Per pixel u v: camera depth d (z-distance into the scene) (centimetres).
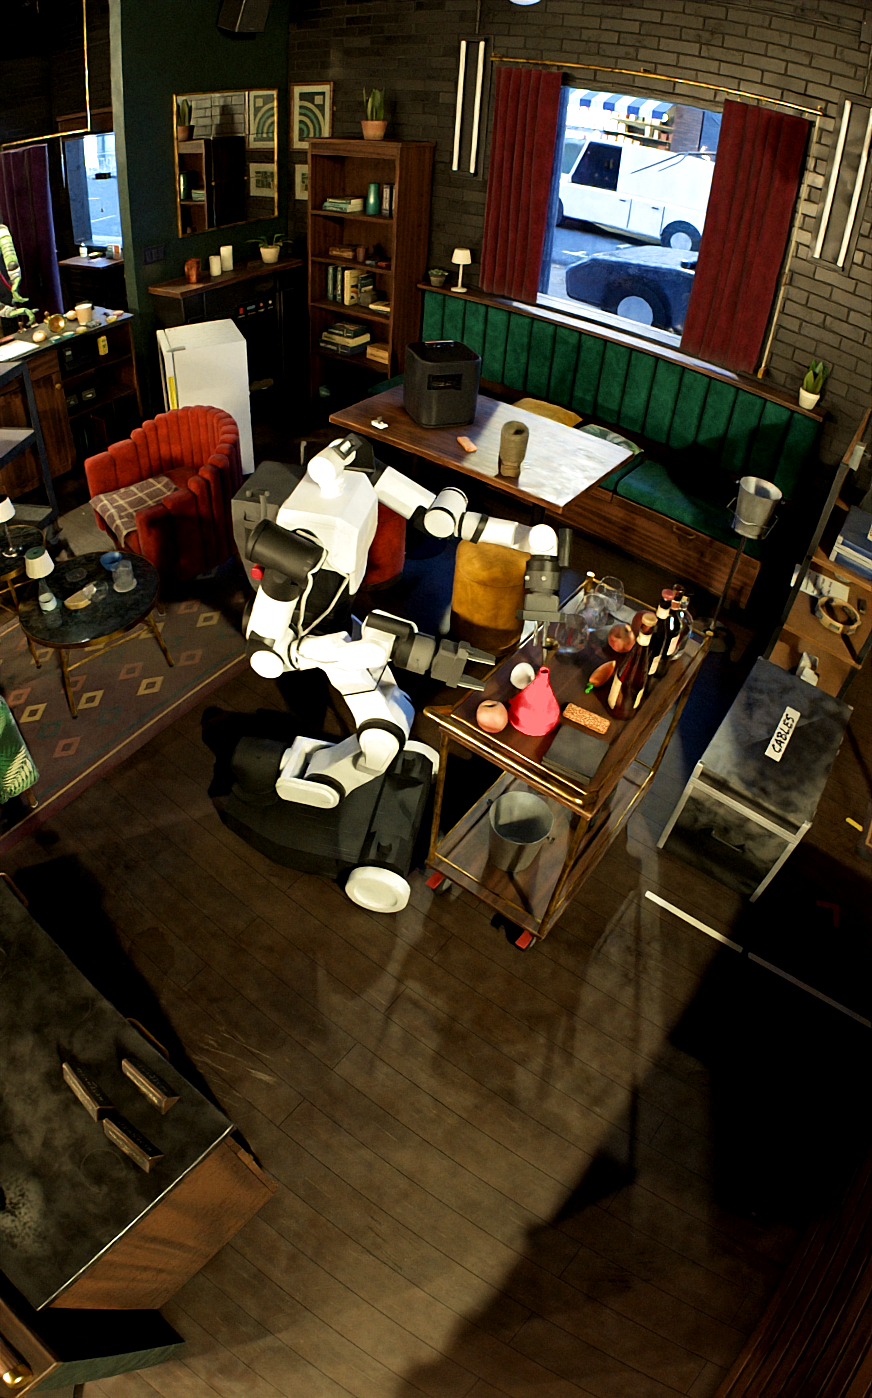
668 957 229.1
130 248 374.2
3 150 403.7
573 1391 133.6
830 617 288.5
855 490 305.5
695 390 349.4
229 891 239.9
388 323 419.2
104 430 433.8
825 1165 175.5
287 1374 135.6
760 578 358.7
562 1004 217.4
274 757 235.7
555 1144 185.8
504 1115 192.1
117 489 338.4
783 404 318.3
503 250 367.3
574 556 385.6
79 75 465.2
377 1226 167.7
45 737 280.5
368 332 469.4
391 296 405.3
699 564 354.5
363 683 197.6
